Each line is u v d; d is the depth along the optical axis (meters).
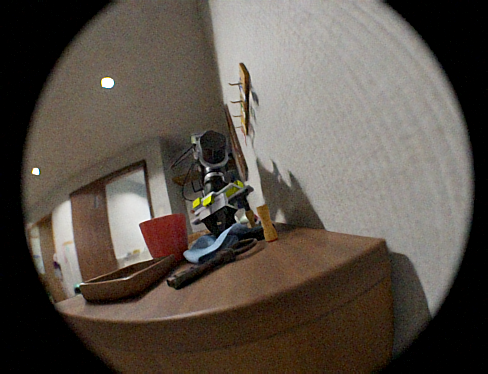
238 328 0.073
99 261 1.619
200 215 0.341
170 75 1.225
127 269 0.201
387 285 0.081
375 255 0.082
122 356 0.064
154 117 1.656
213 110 1.930
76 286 1.480
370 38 0.056
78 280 1.553
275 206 0.470
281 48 0.152
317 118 0.143
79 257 1.603
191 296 0.102
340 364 0.067
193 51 1.080
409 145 0.063
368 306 0.078
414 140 0.059
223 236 0.246
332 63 0.096
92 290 0.104
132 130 1.691
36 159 1.062
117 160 1.970
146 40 0.819
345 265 0.081
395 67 0.052
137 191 3.090
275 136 0.283
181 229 0.304
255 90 0.307
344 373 0.064
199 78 1.384
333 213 0.166
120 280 0.113
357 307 0.078
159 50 0.949
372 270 0.080
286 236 0.216
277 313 0.075
